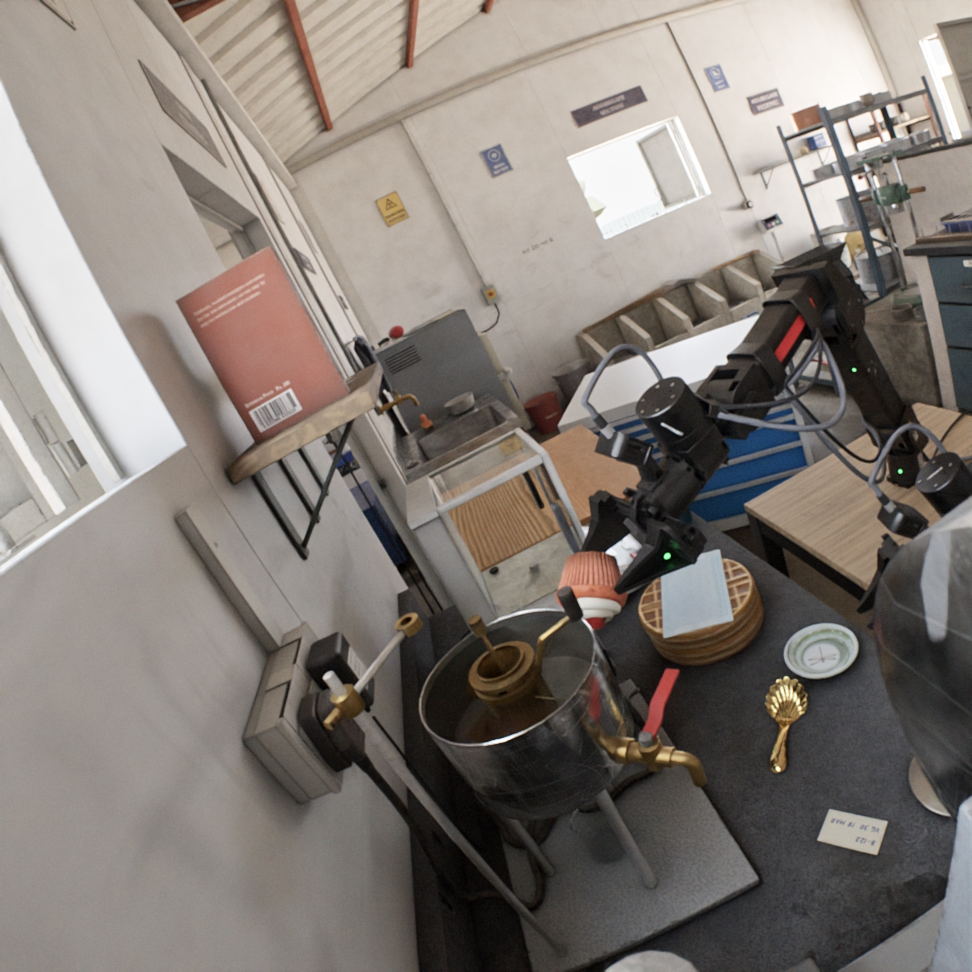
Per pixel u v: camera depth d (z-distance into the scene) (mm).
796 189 4942
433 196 4625
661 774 619
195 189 1393
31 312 532
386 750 366
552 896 536
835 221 5076
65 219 514
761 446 2275
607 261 4954
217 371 698
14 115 467
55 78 603
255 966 284
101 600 349
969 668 99
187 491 550
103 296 542
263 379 710
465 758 427
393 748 733
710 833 519
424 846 523
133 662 350
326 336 2215
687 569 859
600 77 4468
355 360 2939
